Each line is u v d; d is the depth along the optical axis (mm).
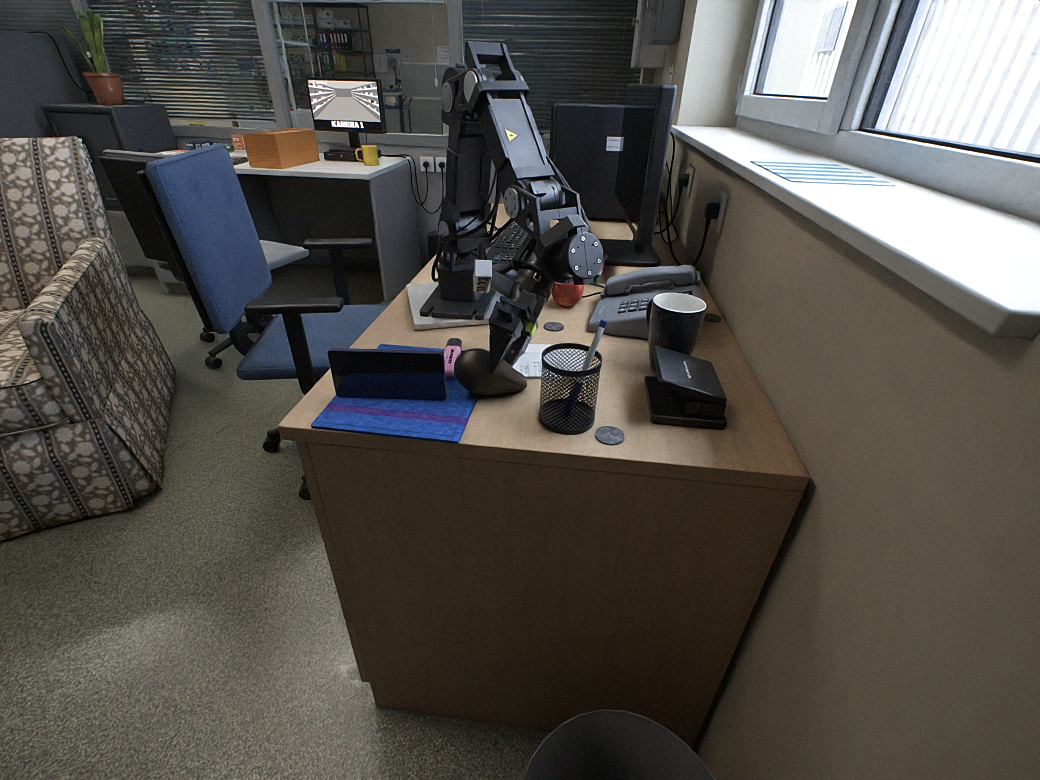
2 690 1075
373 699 1076
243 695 1077
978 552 378
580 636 844
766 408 742
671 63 2123
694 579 735
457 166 845
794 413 702
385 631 910
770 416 724
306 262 3525
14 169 1667
